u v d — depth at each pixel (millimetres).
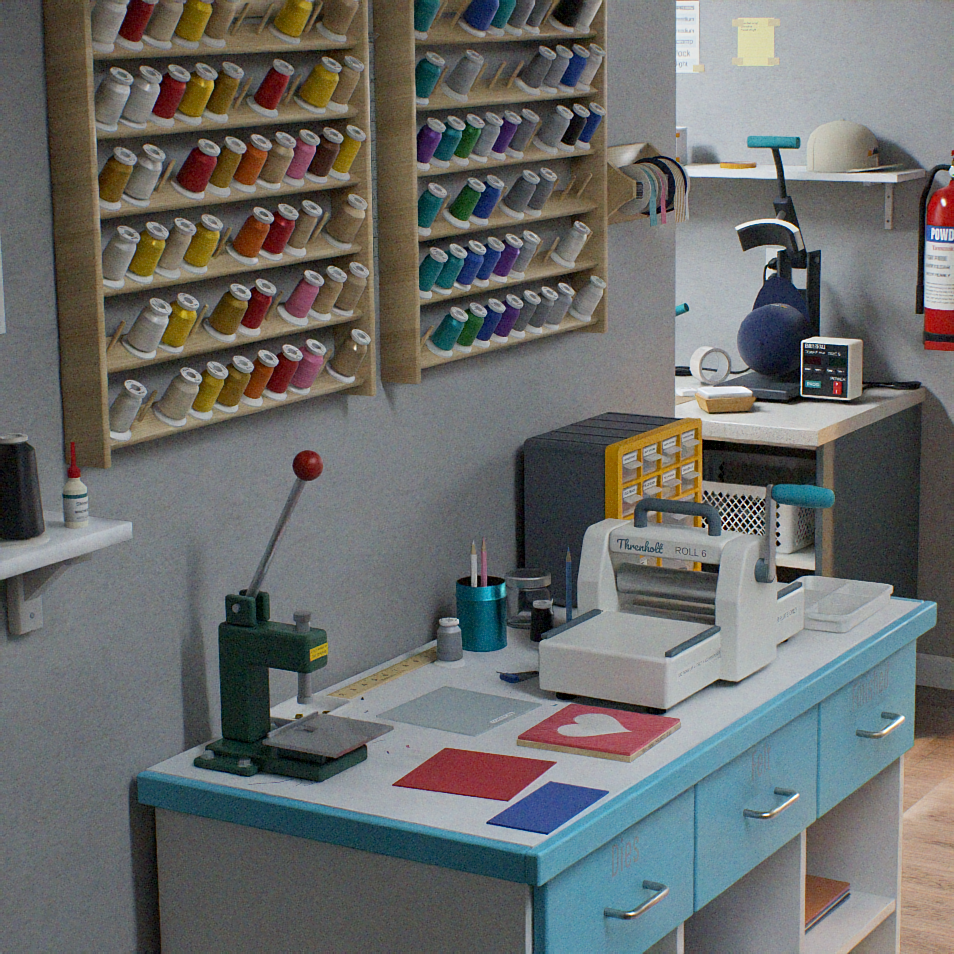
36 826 2627
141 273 2617
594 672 2968
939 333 5640
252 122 2772
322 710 2971
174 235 2644
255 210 2770
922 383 5866
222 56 2787
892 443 5713
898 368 5892
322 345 2902
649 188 3568
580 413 3643
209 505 2847
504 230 3391
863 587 3483
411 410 3220
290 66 2790
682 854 2818
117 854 2756
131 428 2650
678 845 2806
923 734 5610
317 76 2859
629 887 2701
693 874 2861
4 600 2547
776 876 3223
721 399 5497
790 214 5726
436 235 3146
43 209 2542
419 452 3248
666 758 2778
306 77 2937
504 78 3329
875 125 5809
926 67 5714
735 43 5964
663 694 2921
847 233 5899
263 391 2860
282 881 2703
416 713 2956
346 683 3101
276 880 2707
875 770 3359
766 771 3016
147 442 2733
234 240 2789
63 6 2496
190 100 2657
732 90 5992
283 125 2905
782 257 5843
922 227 5677
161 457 2758
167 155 2716
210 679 2881
